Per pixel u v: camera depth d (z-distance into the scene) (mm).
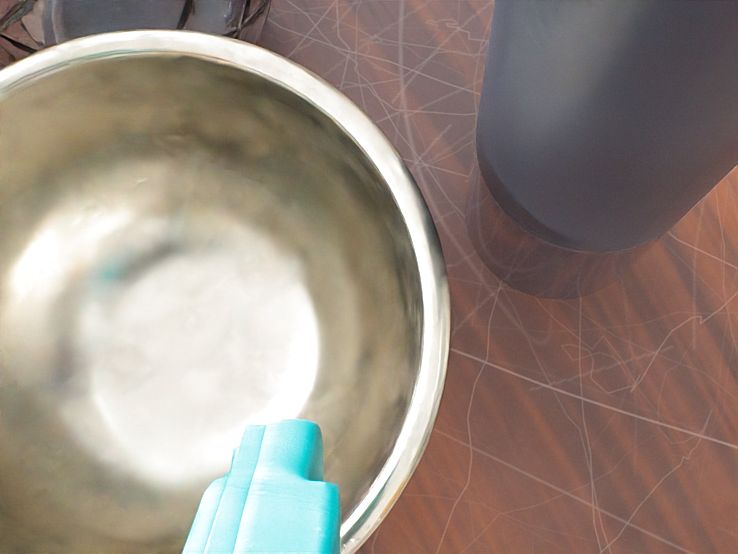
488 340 263
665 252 265
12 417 227
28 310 235
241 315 245
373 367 226
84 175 231
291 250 242
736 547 250
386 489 177
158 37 195
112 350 244
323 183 225
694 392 257
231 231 245
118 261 245
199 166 236
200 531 109
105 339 244
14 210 225
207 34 195
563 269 224
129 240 244
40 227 232
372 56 279
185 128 226
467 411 260
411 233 186
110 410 240
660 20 103
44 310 238
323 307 240
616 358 260
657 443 256
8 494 214
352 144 196
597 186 160
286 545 105
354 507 191
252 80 200
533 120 152
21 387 232
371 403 222
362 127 190
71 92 207
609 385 259
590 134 141
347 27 281
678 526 251
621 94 124
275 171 232
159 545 218
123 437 239
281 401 240
